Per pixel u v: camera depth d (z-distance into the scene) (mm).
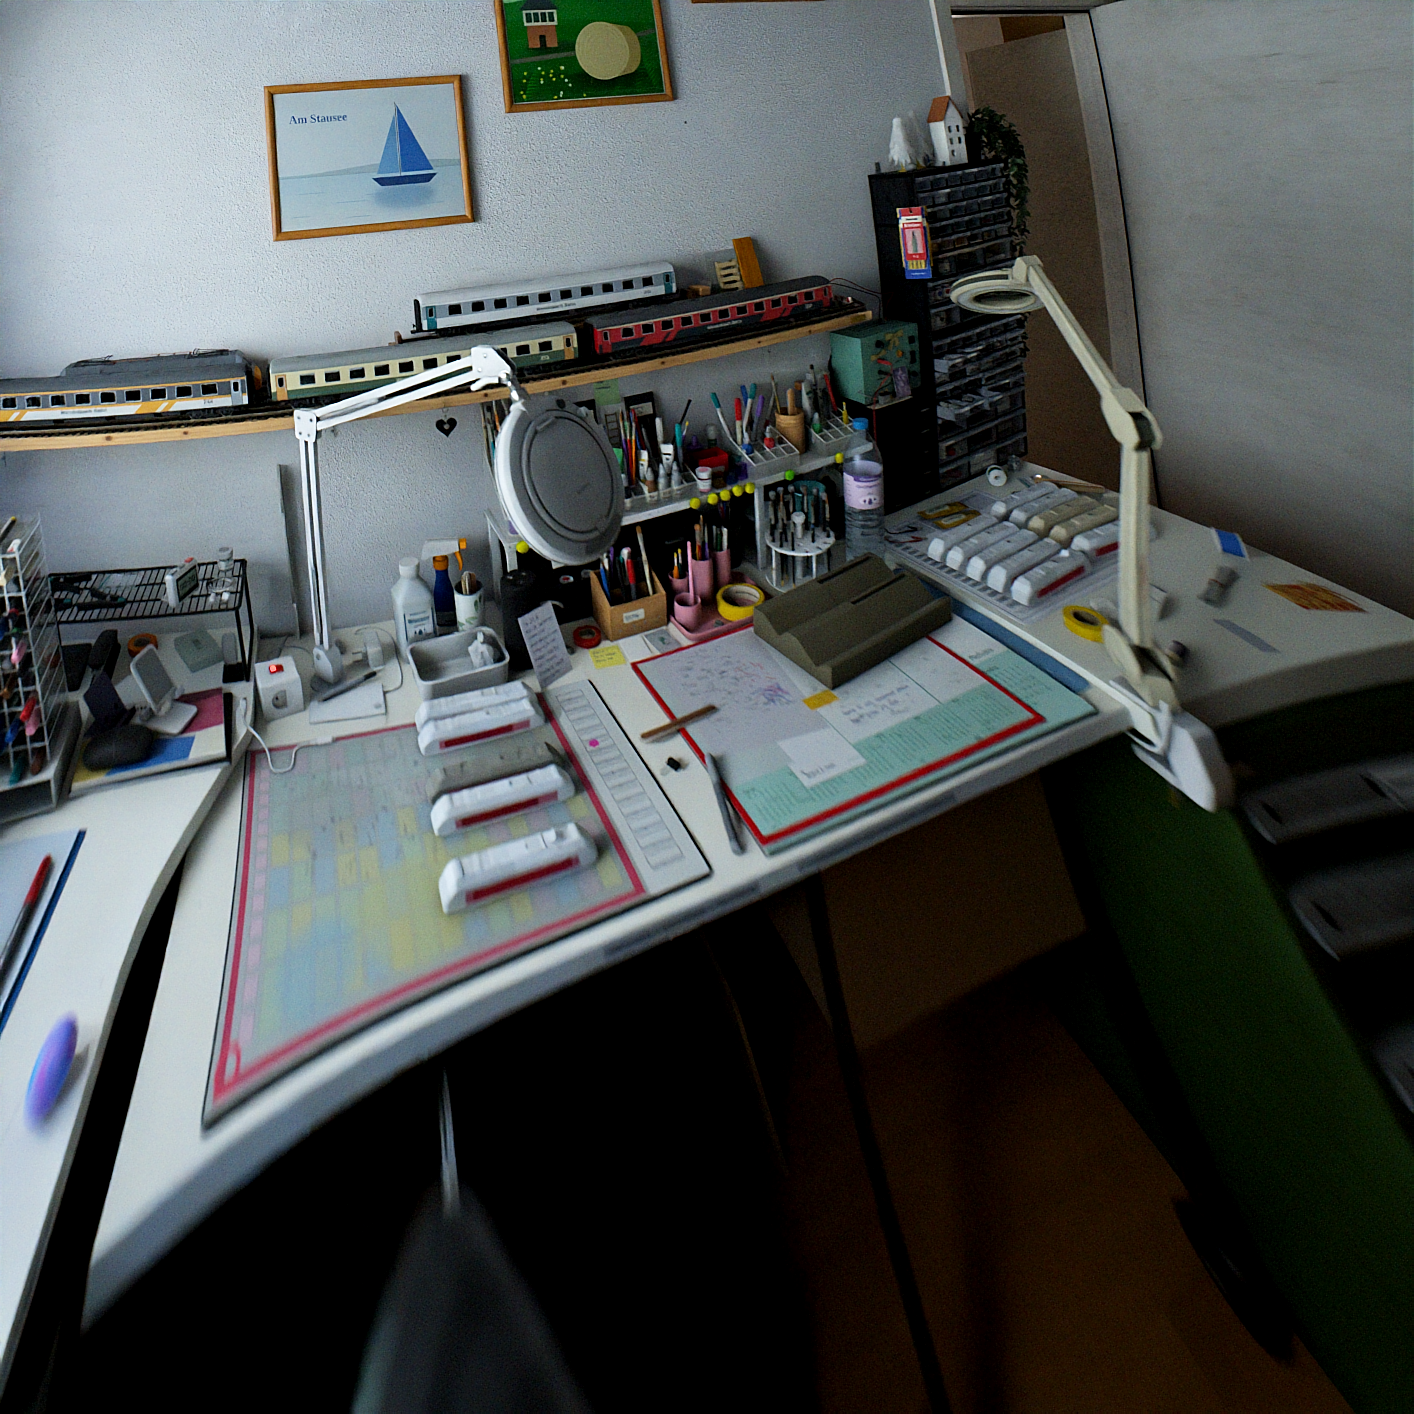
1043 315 2427
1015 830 893
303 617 1286
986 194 1609
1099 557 1072
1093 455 2171
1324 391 1508
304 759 908
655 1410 770
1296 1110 805
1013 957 859
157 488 1276
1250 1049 821
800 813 719
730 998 912
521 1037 923
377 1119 565
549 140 1561
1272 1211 852
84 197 1342
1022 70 2524
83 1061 558
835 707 878
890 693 881
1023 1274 860
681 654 1080
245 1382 699
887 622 1013
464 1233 221
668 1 1682
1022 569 1060
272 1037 572
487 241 1496
